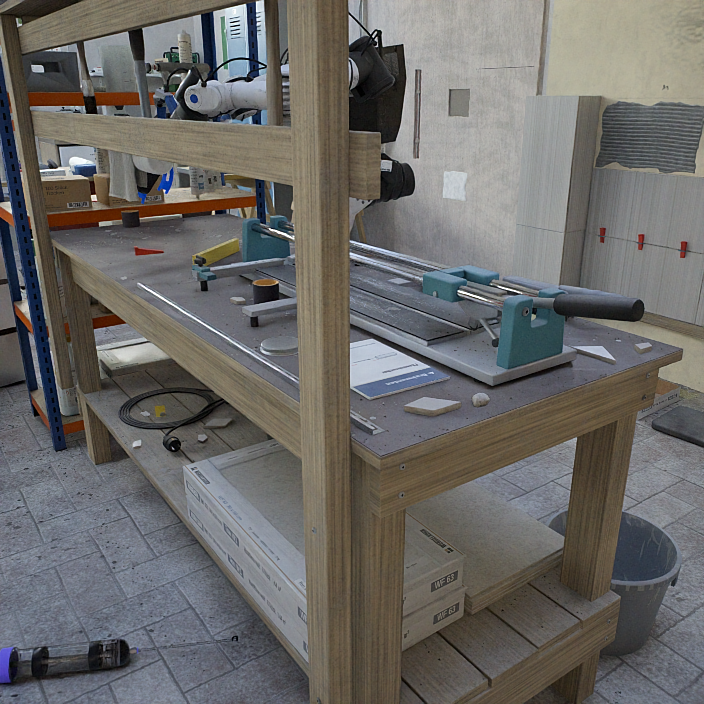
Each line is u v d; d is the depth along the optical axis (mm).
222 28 5634
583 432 1117
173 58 6171
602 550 1319
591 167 3185
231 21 4749
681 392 2979
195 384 2385
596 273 3287
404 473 899
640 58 2903
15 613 1716
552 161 3182
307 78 718
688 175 2837
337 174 749
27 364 2735
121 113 6071
